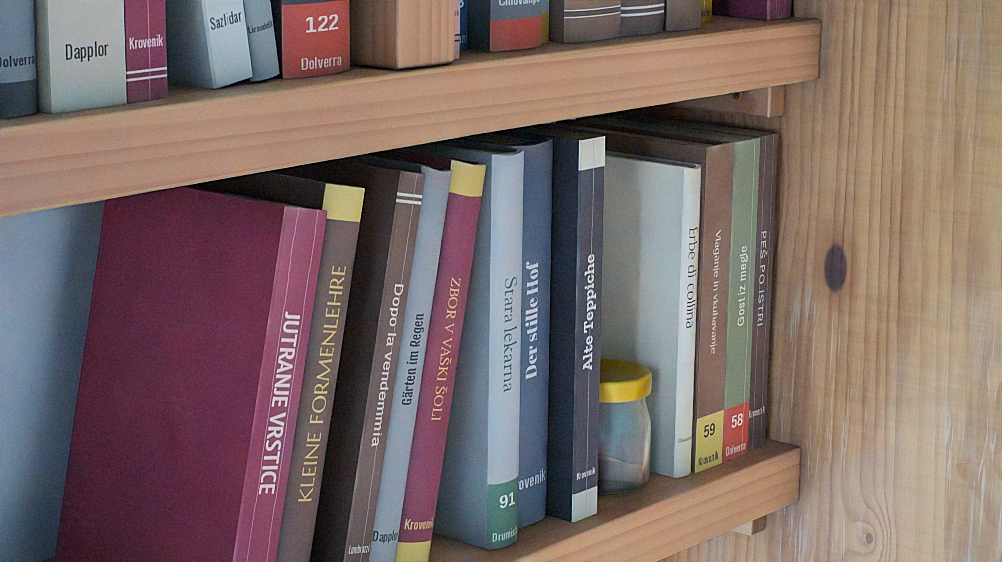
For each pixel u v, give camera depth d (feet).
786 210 4.578
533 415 4.074
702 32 4.158
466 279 3.823
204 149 3.201
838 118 4.457
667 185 4.306
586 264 4.042
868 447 4.537
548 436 4.142
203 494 3.539
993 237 4.266
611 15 4.004
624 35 4.062
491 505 3.962
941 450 4.421
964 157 4.280
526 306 4.009
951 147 4.296
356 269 3.703
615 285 4.434
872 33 4.373
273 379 3.488
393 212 3.654
